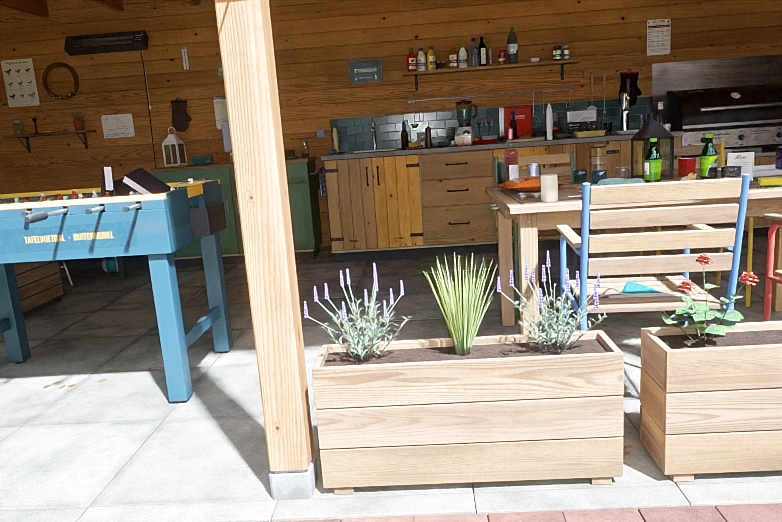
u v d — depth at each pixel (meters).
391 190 5.280
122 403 2.771
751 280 1.811
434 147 5.268
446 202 5.280
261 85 1.699
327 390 1.870
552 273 4.555
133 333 3.806
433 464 1.904
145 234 2.550
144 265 5.982
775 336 1.917
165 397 2.804
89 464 2.251
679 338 1.957
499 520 1.771
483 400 1.855
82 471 2.205
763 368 1.799
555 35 5.597
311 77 5.761
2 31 5.797
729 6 5.487
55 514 1.954
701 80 5.615
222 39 1.679
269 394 1.880
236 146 1.735
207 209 2.774
